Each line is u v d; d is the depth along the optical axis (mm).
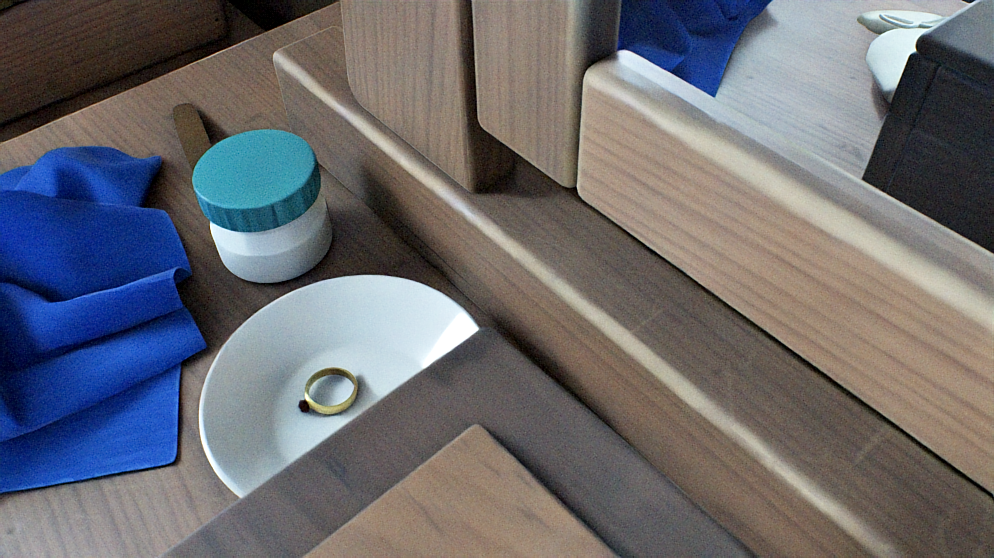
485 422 166
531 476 154
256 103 470
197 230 401
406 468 159
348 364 334
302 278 378
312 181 354
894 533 230
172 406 331
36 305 339
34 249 345
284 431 314
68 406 323
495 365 175
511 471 155
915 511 234
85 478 311
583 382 315
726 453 262
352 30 338
